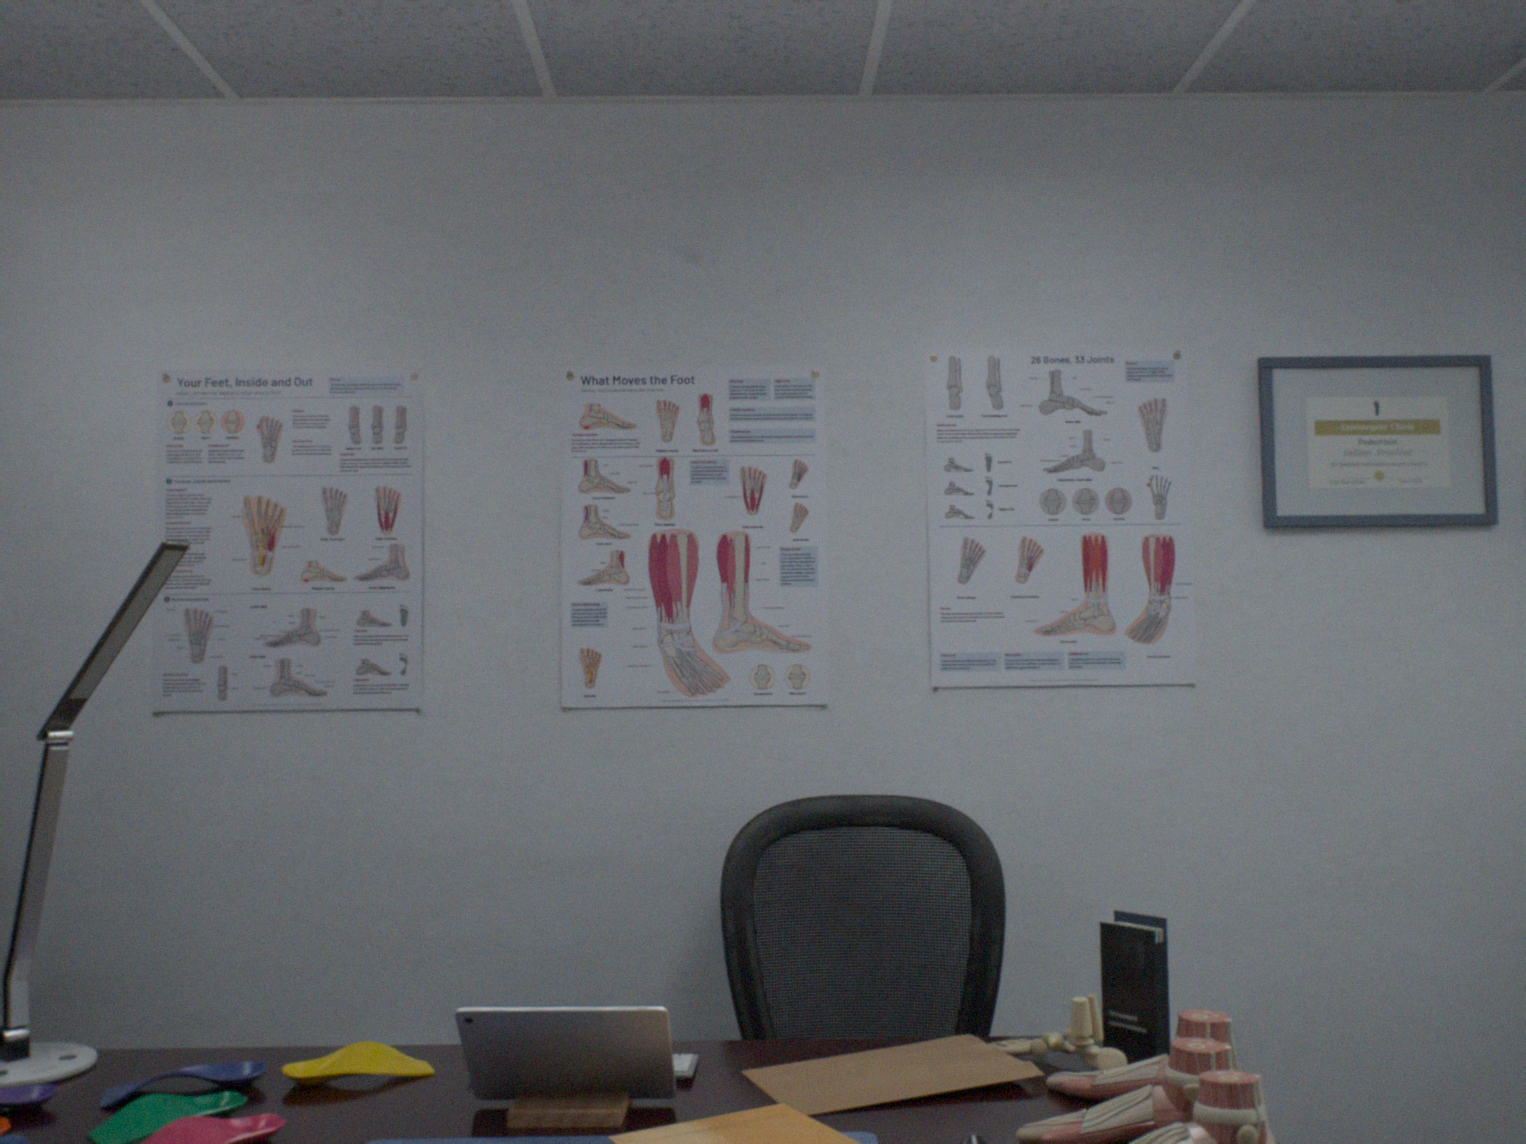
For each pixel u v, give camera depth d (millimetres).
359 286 2753
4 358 2733
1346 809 2718
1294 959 2698
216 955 2667
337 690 2698
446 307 2753
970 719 2718
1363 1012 2694
